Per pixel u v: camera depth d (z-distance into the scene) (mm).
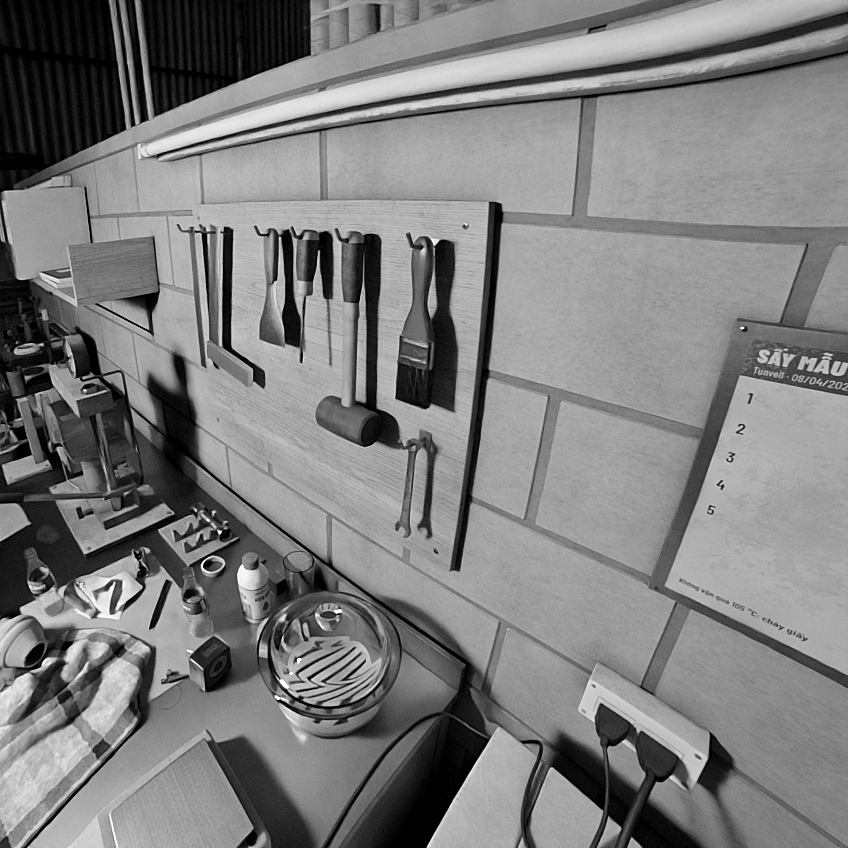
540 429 545
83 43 4270
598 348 471
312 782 602
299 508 1006
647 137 385
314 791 591
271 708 712
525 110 462
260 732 672
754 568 387
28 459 1451
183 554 1064
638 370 444
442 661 741
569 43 351
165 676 763
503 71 399
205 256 1005
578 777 610
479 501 642
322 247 722
